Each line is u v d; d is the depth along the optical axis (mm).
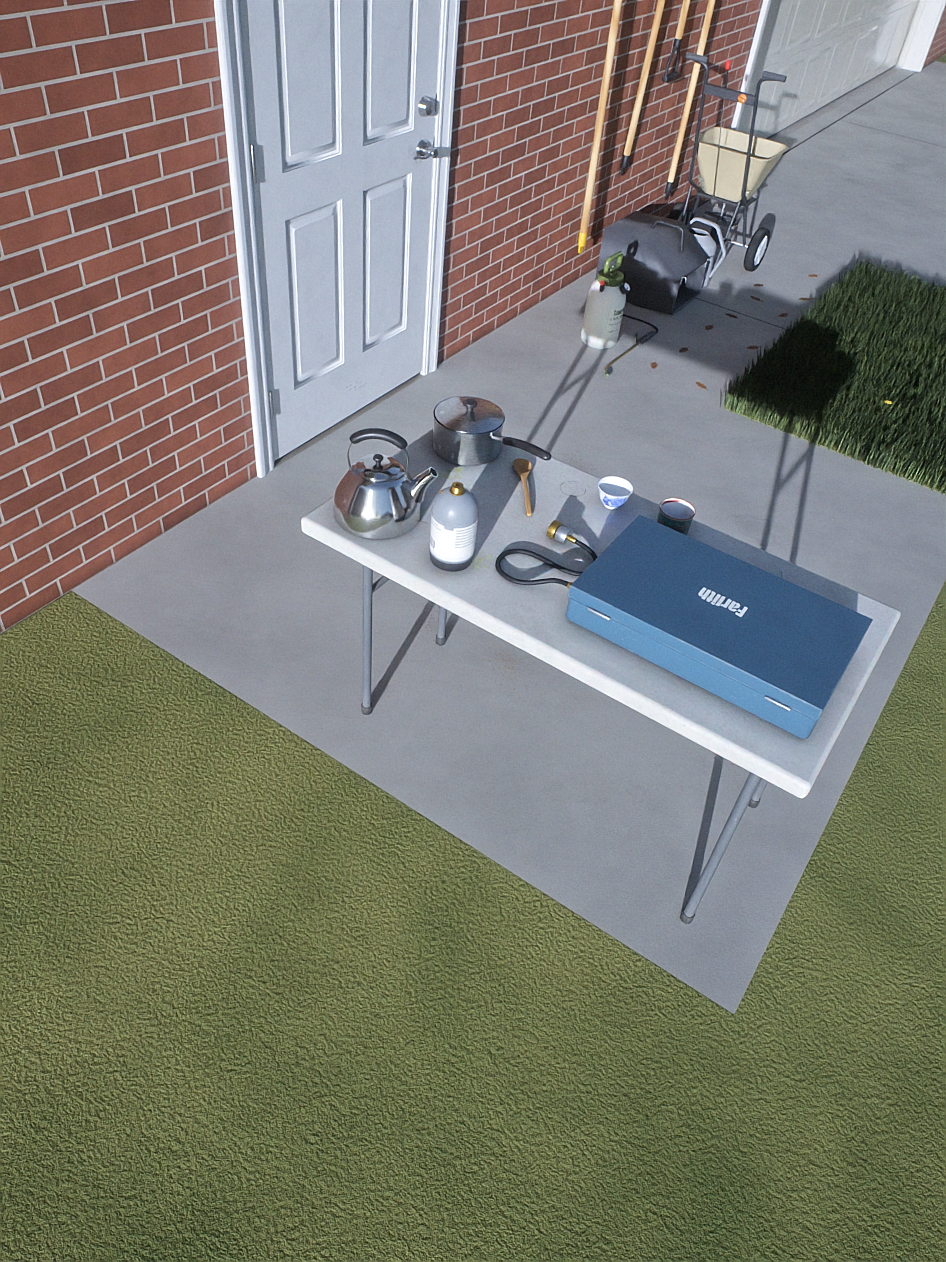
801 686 1715
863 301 4783
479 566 2037
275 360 3203
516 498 2231
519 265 4314
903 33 8875
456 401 2327
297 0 2606
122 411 2743
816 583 2094
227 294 2881
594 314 4242
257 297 2978
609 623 1860
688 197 4948
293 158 2867
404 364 3884
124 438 2796
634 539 1991
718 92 4460
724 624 1820
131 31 2241
